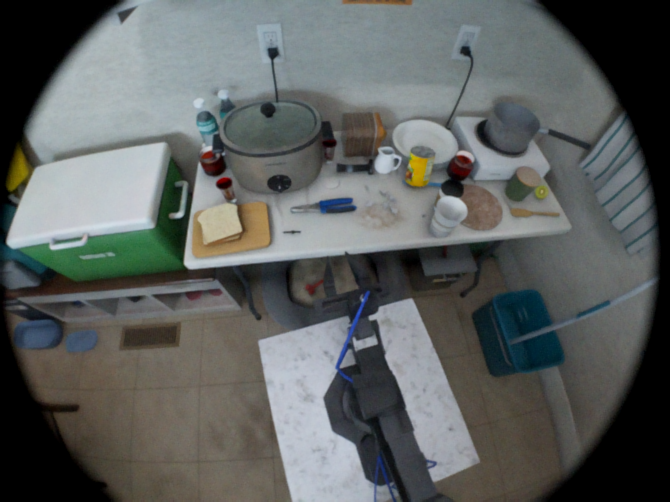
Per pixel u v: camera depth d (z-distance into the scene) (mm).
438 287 1514
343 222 850
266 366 780
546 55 848
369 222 851
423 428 709
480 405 1266
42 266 977
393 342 816
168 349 1369
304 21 732
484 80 940
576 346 1104
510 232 845
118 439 1158
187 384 1294
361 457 669
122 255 908
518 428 1211
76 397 1230
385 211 872
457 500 1076
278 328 1432
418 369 781
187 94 875
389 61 862
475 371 1341
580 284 1076
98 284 1037
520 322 1422
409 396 747
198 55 772
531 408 1252
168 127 971
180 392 1276
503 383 1312
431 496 371
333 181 926
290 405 734
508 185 893
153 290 1146
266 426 1221
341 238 823
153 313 1393
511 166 881
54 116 826
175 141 1029
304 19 727
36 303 1182
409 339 820
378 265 1499
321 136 817
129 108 878
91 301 1212
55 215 767
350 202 873
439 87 958
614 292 914
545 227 856
